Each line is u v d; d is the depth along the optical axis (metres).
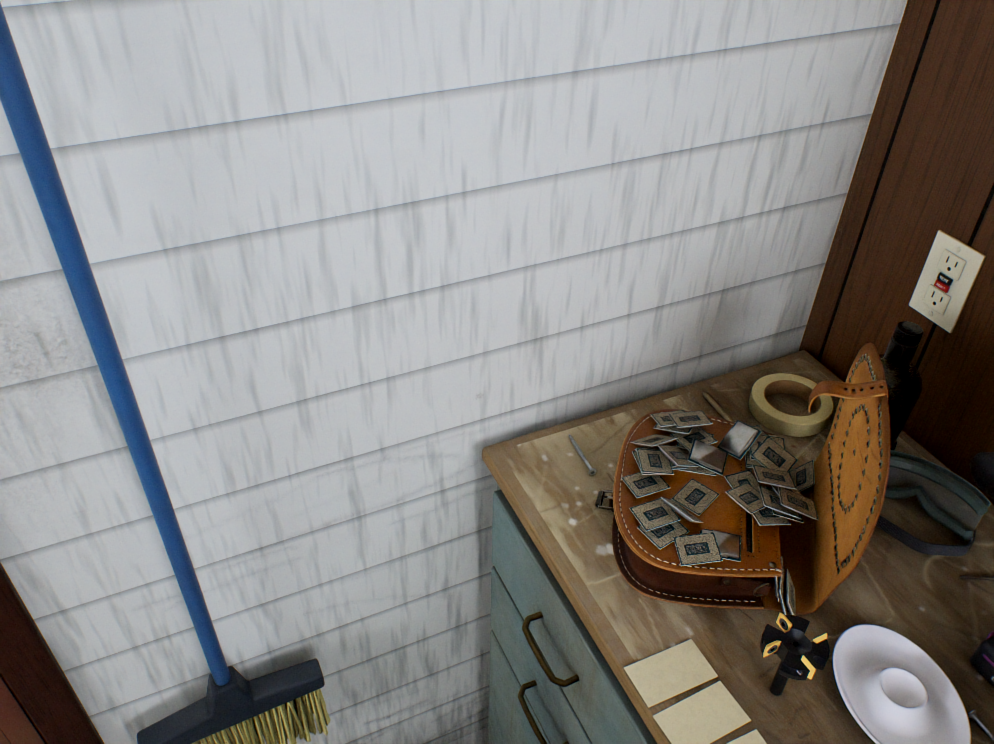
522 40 0.821
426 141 0.843
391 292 0.934
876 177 1.106
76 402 0.851
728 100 0.974
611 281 1.068
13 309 0.768
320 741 1.426
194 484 0.979
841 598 0.933
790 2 0.928
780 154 1.060
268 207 0.813
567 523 1.014
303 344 0.926
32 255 0.747
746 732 0.809
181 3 0.678
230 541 1.058
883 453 0.793
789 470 1.089
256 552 1.089
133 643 1.094
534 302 1.034
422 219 0.895
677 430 1.032
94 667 1.090
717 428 1.059
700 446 1.008
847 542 0.863
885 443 0.793
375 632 1.305
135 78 0.697
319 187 0.823
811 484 1.031
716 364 1.265
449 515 1.211
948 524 1.005
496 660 1.329
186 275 0.820
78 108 0.692
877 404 0.843
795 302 1.256
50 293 0.774
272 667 1.248
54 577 0.974
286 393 0.956
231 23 0.702
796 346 1.324
